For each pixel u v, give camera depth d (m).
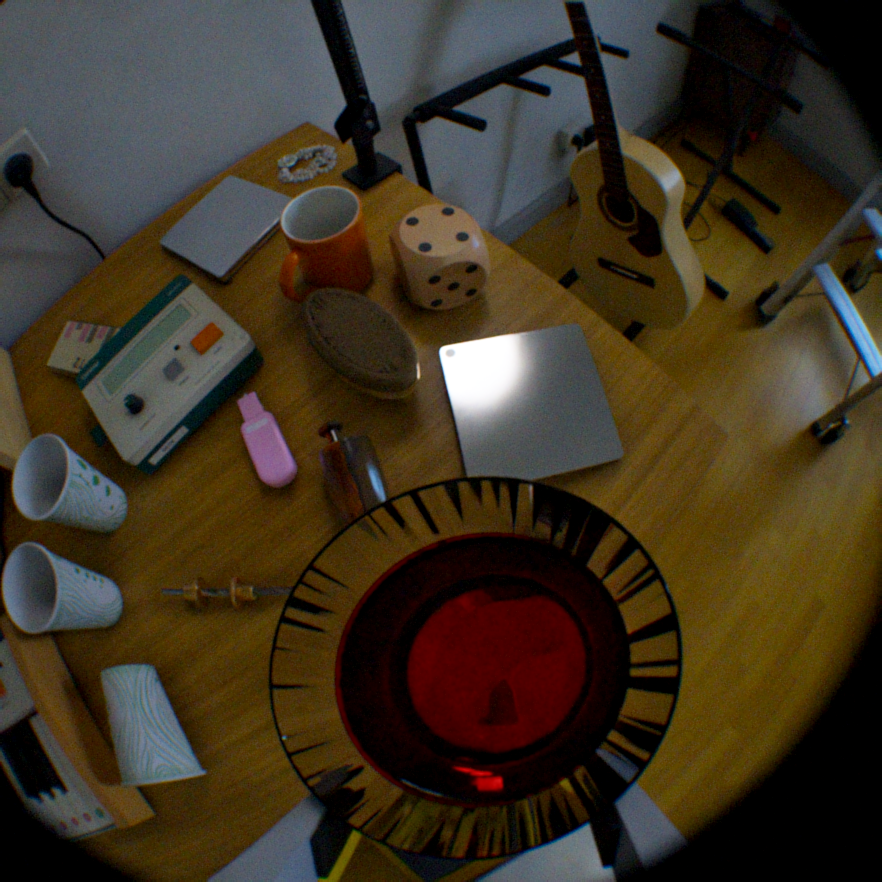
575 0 0.635
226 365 0.452
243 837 0.287
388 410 0.459
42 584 0.359
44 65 0.388
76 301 0.597
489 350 0.454
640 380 0.435
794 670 0.760
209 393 0.457
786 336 1.180
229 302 0.545
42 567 0.358
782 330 1.192
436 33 0.737
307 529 0.419
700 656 0.861
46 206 0.478
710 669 0.838
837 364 1.102
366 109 0.513
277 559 0.410
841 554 0.858
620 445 0.395
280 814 0.299
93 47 0.417
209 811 0.301
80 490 0.369
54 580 0.373
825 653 0.747
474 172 1.118
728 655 0.842
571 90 1.116
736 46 1.163
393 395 0.423
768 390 1.120
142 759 0.272
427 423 0.448
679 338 1.239
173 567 0.417
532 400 0.426
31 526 0.453
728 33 1.148
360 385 0.423
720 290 1.254
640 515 0.380
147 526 0.438
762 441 1.063
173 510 0.443
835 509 0.920
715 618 0.895
